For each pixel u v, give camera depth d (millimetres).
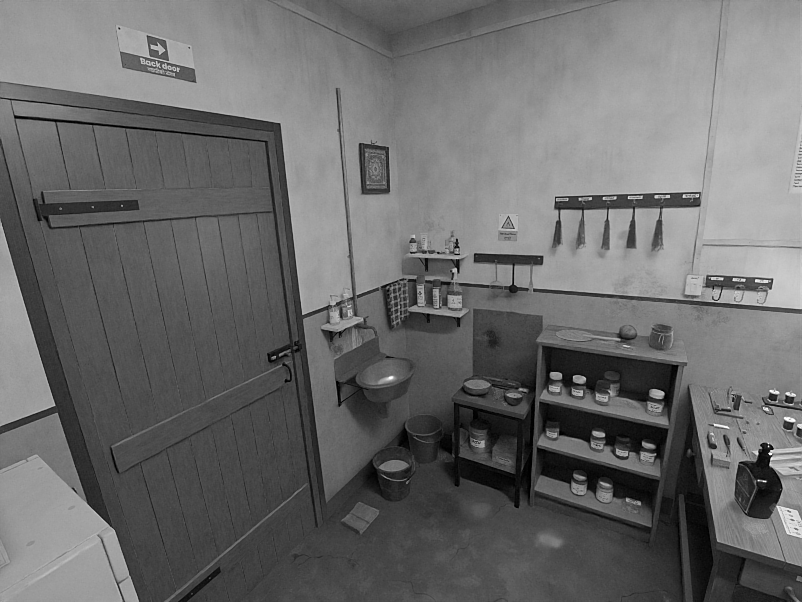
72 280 1099
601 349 1790
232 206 1503
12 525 713
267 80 1577
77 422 1126
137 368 1274
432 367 2672
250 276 1622
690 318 1805
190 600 1489
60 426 1090
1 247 949
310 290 1905
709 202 1662
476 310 2385
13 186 957
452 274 2312
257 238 1633
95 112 1092
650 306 1883
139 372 1281
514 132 2024
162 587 1403
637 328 1938
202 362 1473
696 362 1833
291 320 1819
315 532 2093
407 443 2841
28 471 872
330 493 2181
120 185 1181
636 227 1835
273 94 1609
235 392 1593
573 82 1826
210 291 1475
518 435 2074
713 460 1299
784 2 1383
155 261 1293
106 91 1108
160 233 1298
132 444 1266
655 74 1652
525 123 1985
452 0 1882
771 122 1490
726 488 1197
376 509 2200
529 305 2207
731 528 1051
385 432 2624
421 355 2697
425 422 2758
